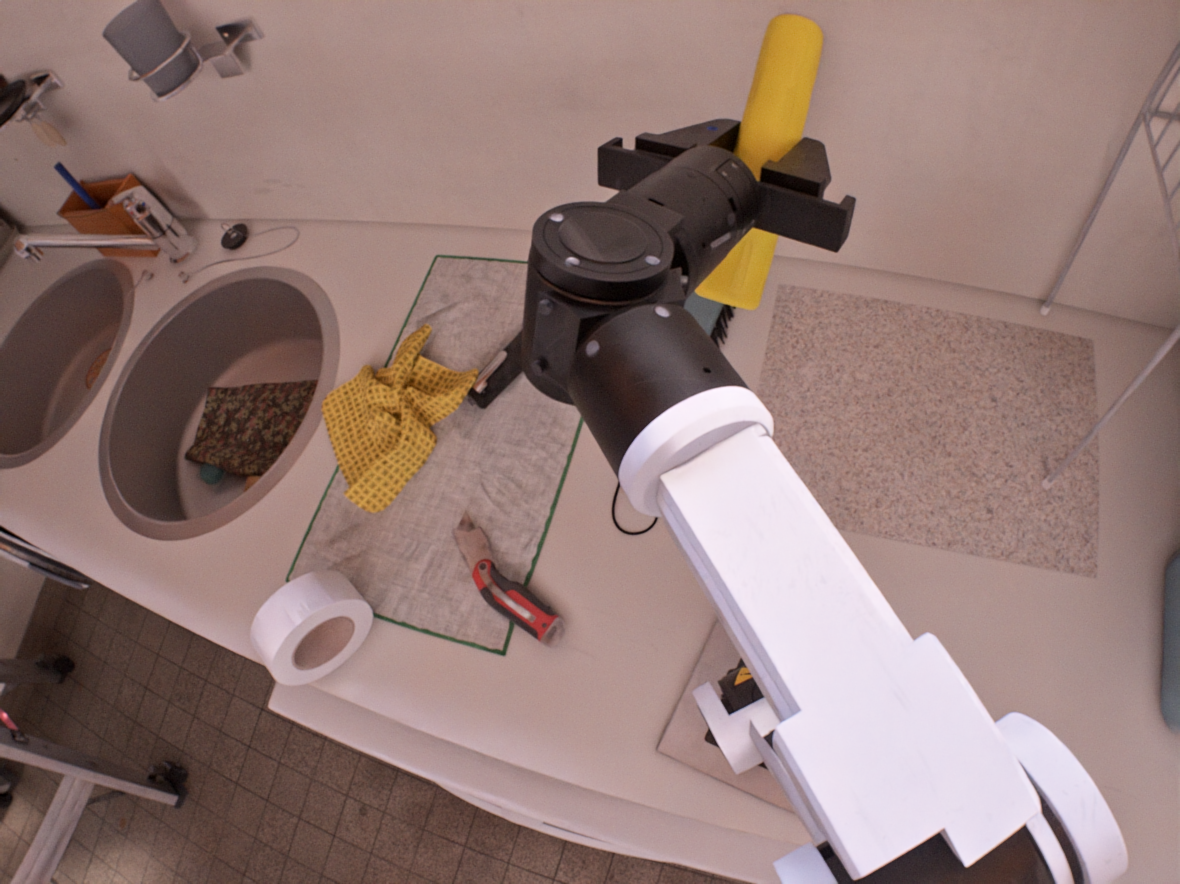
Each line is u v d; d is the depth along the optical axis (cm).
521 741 60.9
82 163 98.0
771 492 22.0
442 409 75.3
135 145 90.2
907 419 65.9
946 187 60.0
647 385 23.6
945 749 16.6
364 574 71.3
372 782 148.6
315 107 75.3
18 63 76.4
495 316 82.1
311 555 73.7
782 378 70.7
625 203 30.0
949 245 66.6
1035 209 57.7
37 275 115.5
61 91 80.6
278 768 154.1
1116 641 52.1
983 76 47.7
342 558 72.7
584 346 25.7
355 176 86.2
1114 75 42.2
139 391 96.0
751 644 20.0
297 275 93.4
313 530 75.0
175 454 102.8
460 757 66.6
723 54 55.3
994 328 67.8
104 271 108.7
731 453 23.0
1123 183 50.4
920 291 71.6
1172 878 43.1
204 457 99.5
